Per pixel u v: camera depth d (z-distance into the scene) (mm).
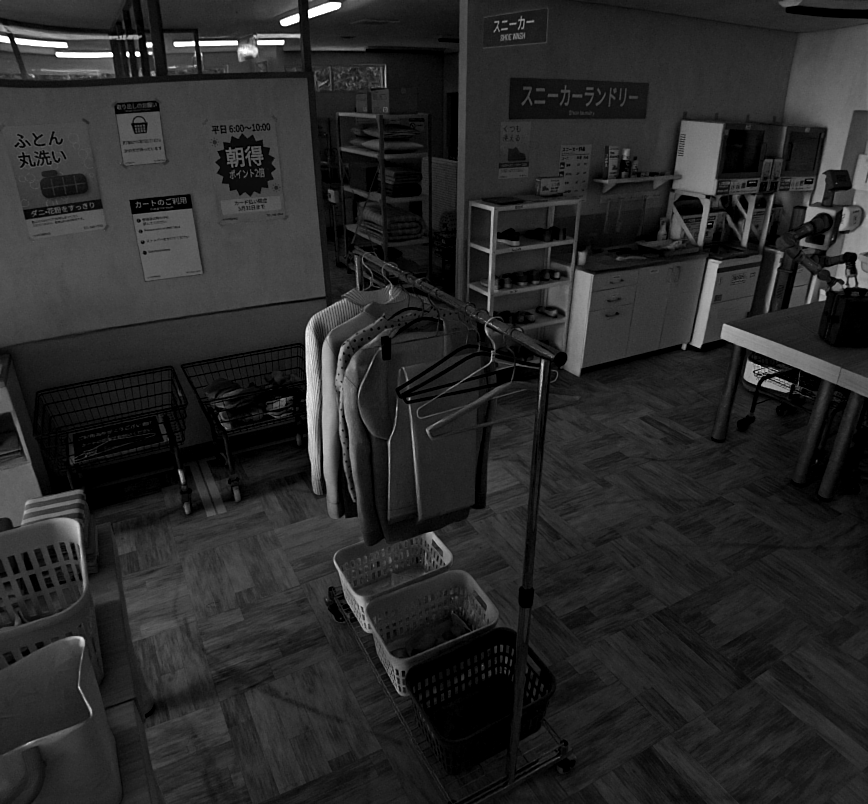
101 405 3311
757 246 5512
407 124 10514
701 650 2486
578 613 2665
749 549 3042
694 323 5305
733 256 5021
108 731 1242
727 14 4376
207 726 2168
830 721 2163
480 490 2058
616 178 4802
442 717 2012
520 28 3291
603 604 2713
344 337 1797
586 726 2186
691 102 4973
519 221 4633
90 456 3019
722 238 5708
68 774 1044
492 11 3876
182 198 3149
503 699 2073
